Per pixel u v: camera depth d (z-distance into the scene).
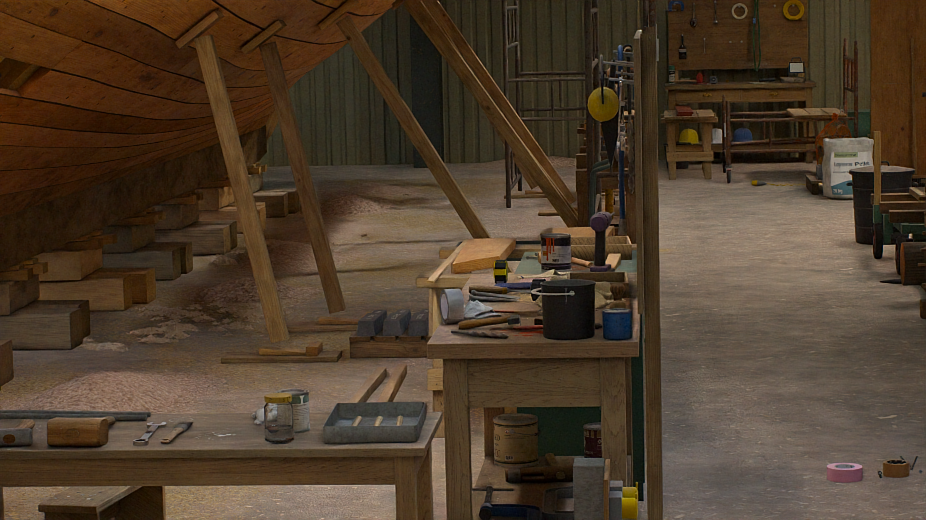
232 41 12.228
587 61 13.351
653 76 6.388
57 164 12.186
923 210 14.328
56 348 12.191
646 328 6.471
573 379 6.460
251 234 11.581
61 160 12.165
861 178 16.265
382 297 14.051
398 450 5.655
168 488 8.640
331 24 13.519
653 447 6.509
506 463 7.776
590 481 5.877
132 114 12.302
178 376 11.240
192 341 12.403
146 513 6.873
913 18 20.999
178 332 12.617
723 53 24.621
